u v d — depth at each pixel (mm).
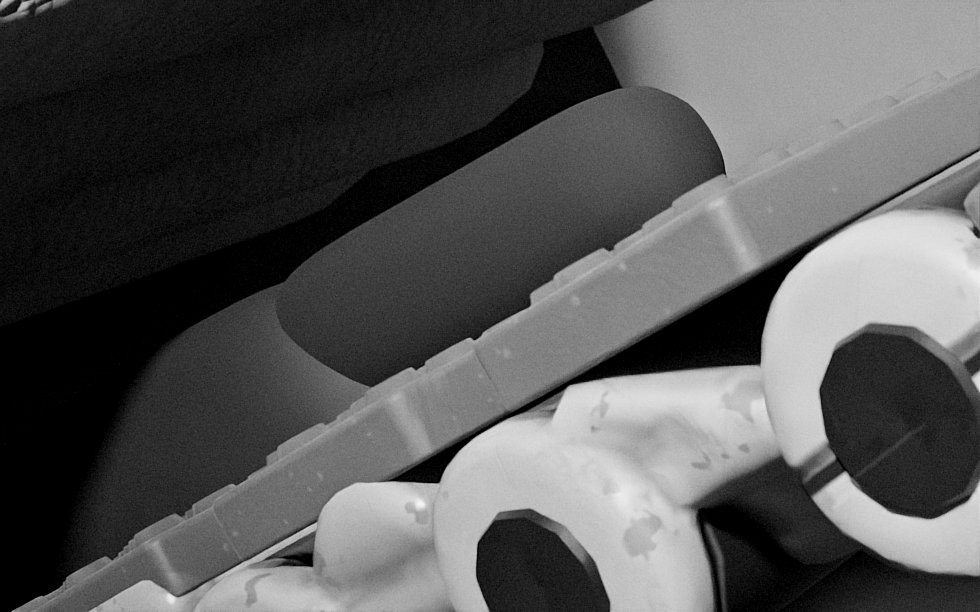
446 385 111
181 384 306
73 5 257
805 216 96
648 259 96
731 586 106
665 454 101
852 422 91
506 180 264
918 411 89
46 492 330
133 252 460
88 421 325
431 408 110
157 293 514
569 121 260
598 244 260
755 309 107
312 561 122
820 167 98
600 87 635
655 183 255
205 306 522
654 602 102
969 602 251
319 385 291
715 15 1438
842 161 99
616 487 101
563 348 101
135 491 314
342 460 112
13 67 261
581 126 258
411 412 109
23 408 483
